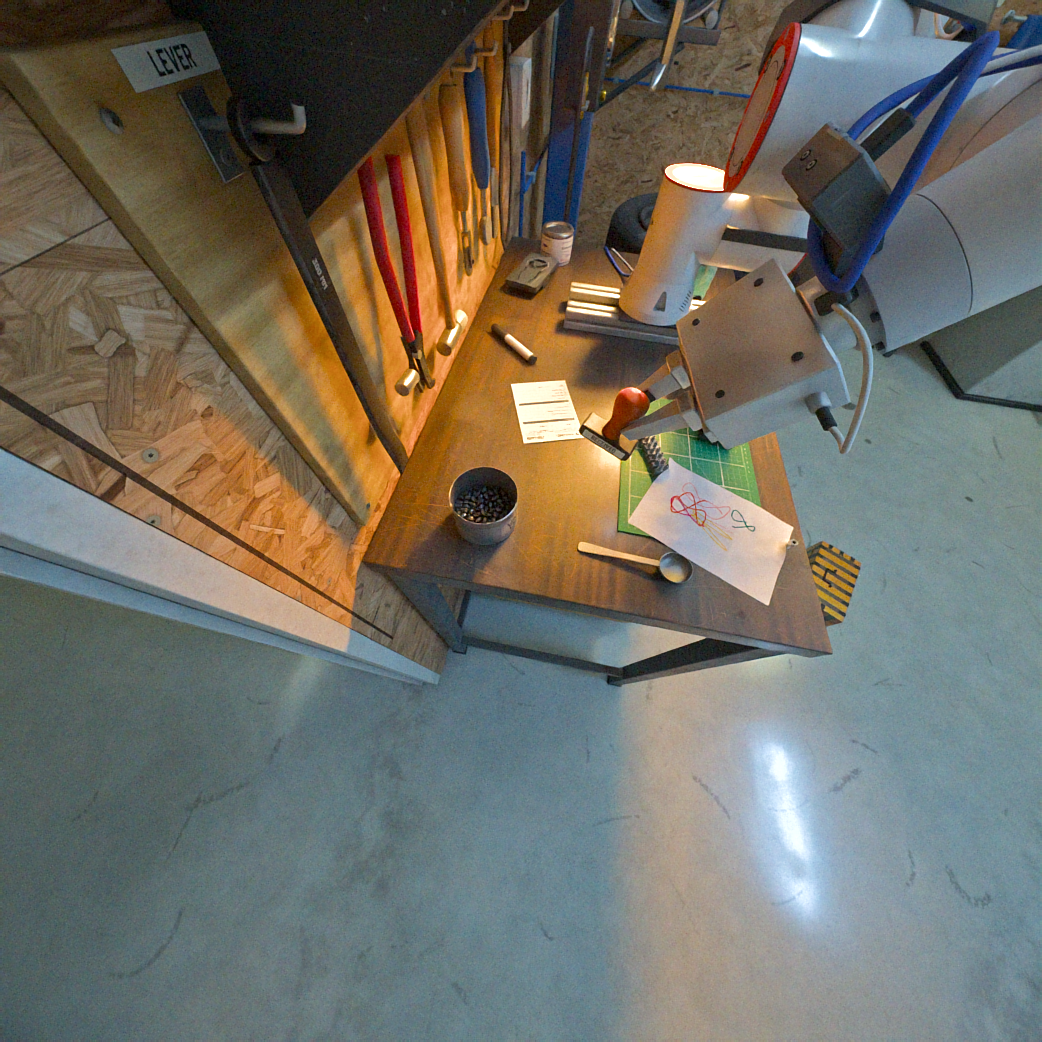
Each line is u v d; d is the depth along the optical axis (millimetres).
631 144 1958
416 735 1087
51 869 899
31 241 143
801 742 1132
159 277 186
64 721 1059
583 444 592
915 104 156
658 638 1277
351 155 206
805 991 859
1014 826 1048
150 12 166
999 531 1605
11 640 1164
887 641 1316
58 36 140
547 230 849
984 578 1475
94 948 835
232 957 839
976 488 1732
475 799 1015
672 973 863
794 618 456
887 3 201
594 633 1275
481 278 726
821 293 219
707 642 626
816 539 1531
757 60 1648
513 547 487
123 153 154
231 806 979
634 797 1036
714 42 1089
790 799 1054
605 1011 827
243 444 259
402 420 481
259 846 941
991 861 1004
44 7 136
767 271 258
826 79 205
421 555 474
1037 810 1072
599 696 1170
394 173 306
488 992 832
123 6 157
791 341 226
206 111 181
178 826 952
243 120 173
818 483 1695
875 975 879
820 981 869
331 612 423
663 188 573
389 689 1148
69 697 1091
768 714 1168
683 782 1061
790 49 205
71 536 173
